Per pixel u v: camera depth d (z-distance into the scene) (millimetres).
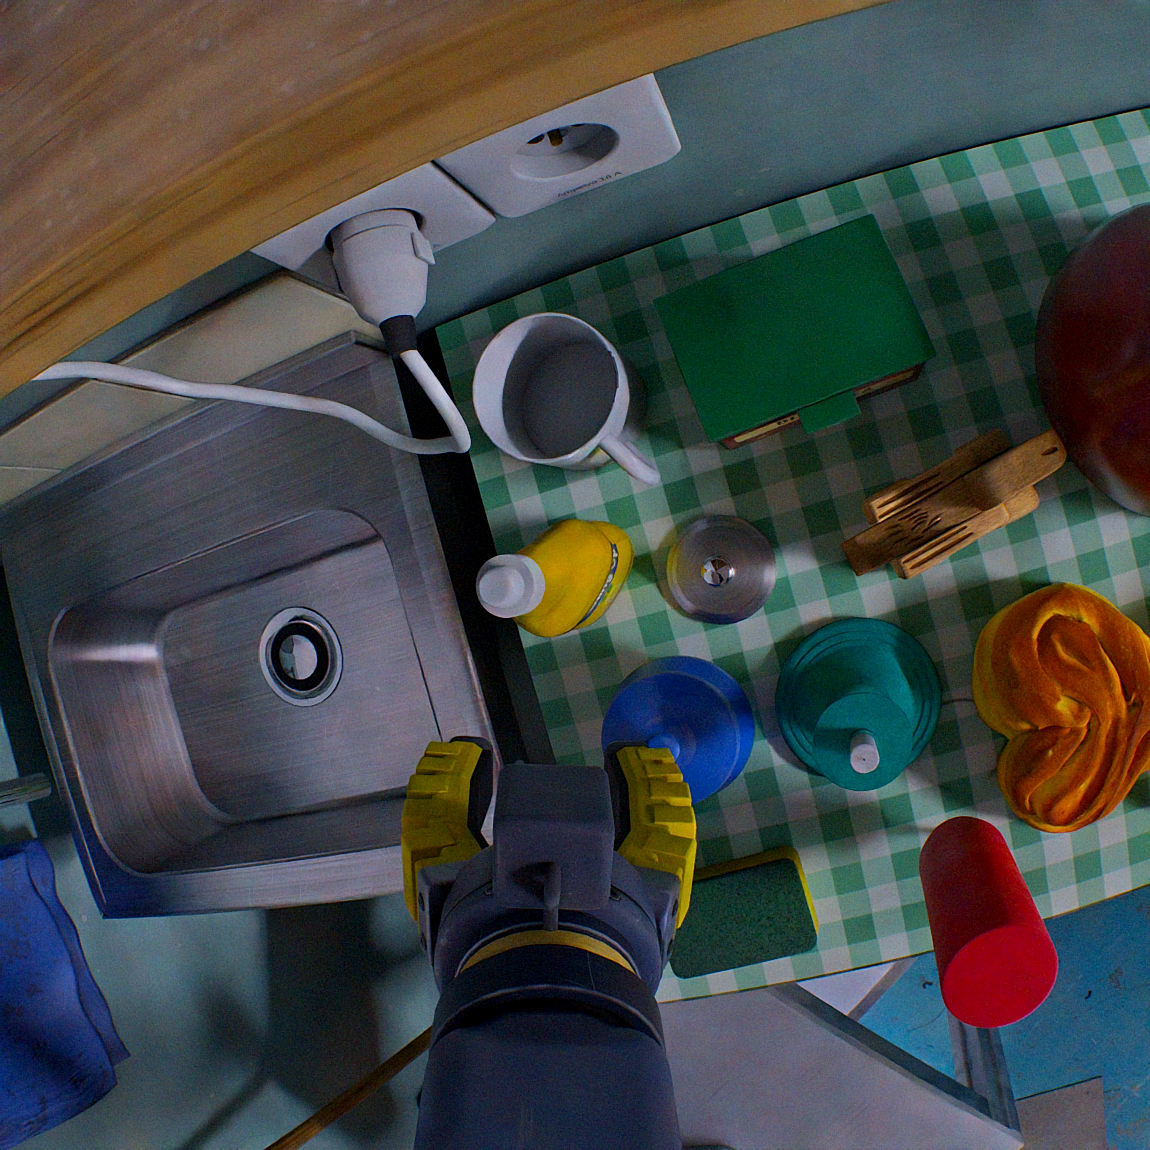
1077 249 425
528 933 173
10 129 82
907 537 474
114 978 871
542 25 67
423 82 72
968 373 507
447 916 188
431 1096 127
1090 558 488
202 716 827
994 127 478
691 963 538
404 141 81
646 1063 135
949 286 508
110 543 690
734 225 546
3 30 84
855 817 537
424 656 606
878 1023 1348
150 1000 908
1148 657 444
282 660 791
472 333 601
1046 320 447
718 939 533
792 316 467
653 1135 118
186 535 664
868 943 535
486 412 528
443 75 71
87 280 86
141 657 821
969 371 507
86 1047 701
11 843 764
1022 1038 1269
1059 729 458
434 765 259
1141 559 477
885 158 506
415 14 66
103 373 353
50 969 705
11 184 82
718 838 563
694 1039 687
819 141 466
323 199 87
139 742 790
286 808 801
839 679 514
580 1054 136
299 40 70
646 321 566
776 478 545
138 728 794
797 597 544
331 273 380
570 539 484
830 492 536
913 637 517
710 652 561
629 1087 129
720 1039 680
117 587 692
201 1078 926
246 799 815
